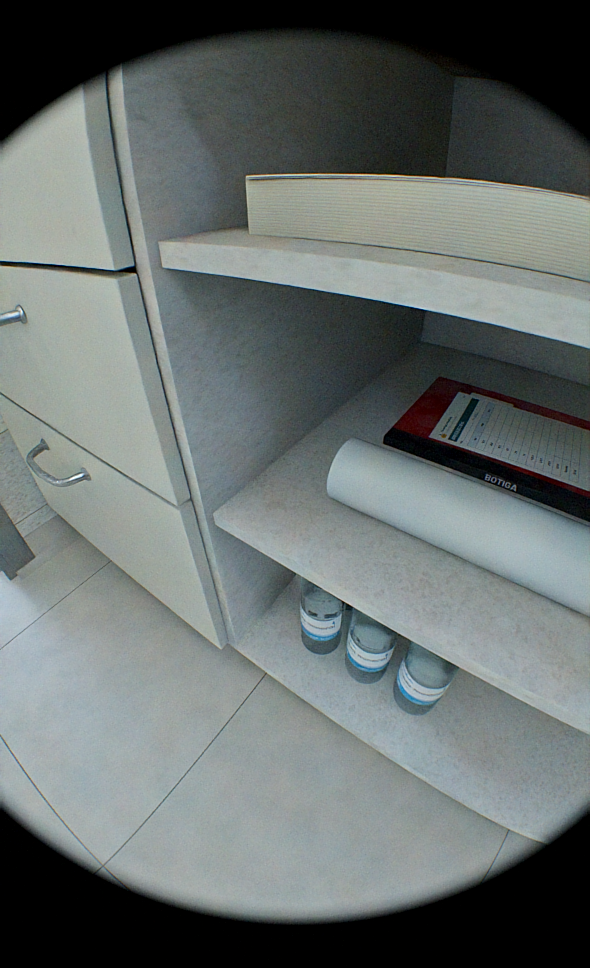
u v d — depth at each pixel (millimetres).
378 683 541
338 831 485
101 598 787
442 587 340
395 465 363
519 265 172
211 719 609
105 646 705
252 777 543
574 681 268
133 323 274
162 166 229
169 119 218
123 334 280
